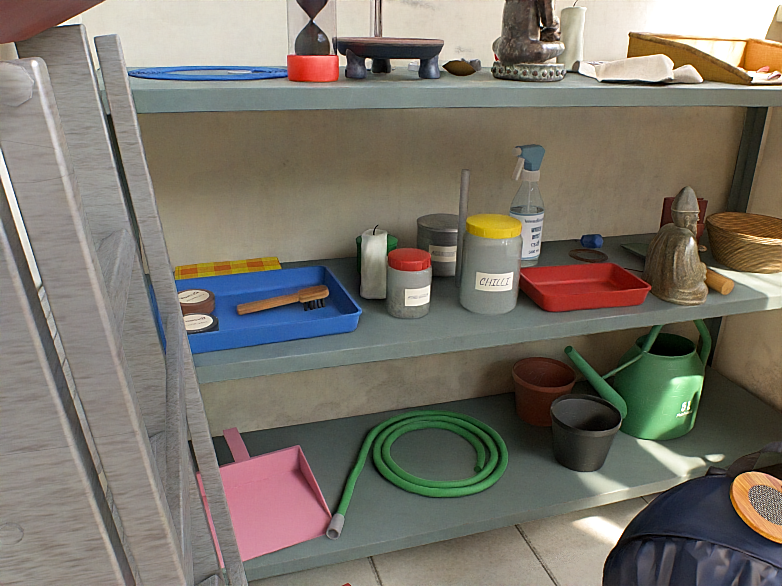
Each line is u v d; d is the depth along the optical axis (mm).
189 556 403
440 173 1362
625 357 1443
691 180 1564
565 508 1238
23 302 266
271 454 1257
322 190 1300
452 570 1198
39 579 315
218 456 1336
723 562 773
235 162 1229
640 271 1303
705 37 1373
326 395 1475
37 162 252
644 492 1292
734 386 1646
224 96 790
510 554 1238
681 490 882
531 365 1537
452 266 1244
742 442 1421
